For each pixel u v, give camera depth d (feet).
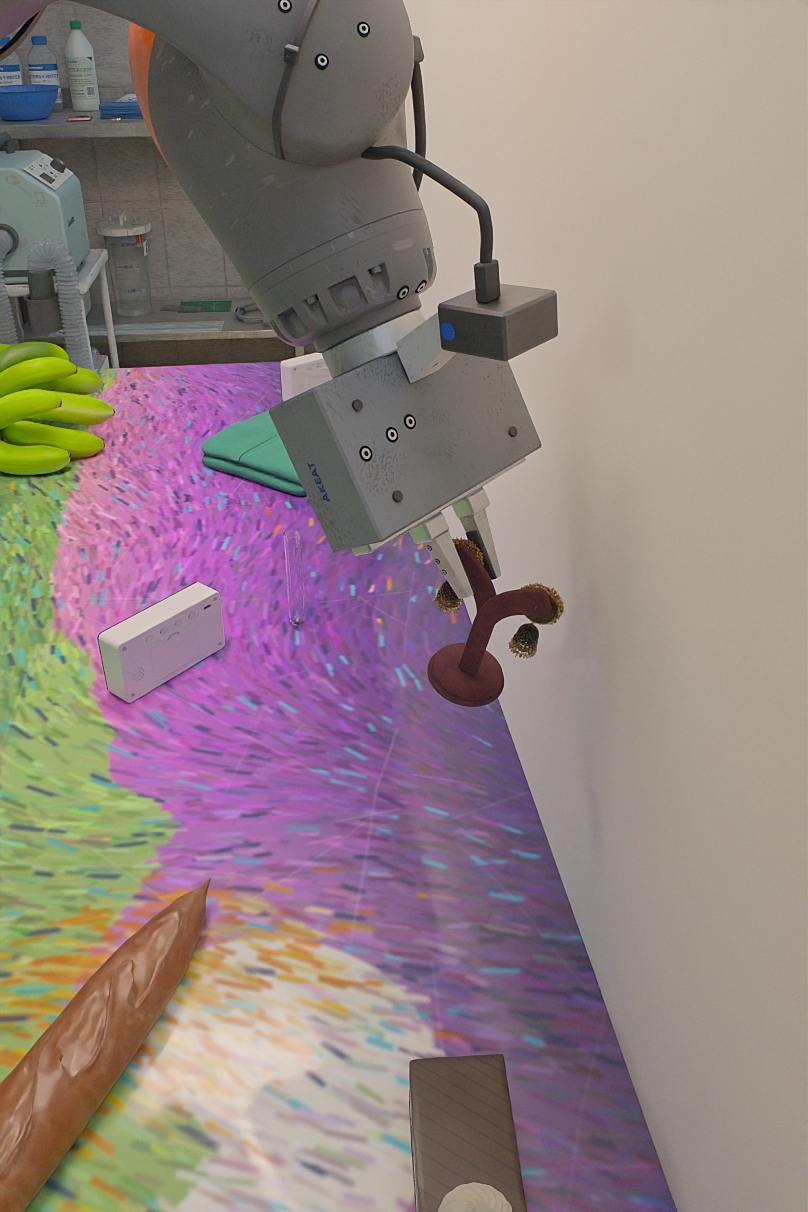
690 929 1.523
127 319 11.055
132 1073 1.860
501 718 2.772
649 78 1.450
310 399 1.623
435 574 3.436
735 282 1.234
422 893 2.240
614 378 1.699
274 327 1.745
